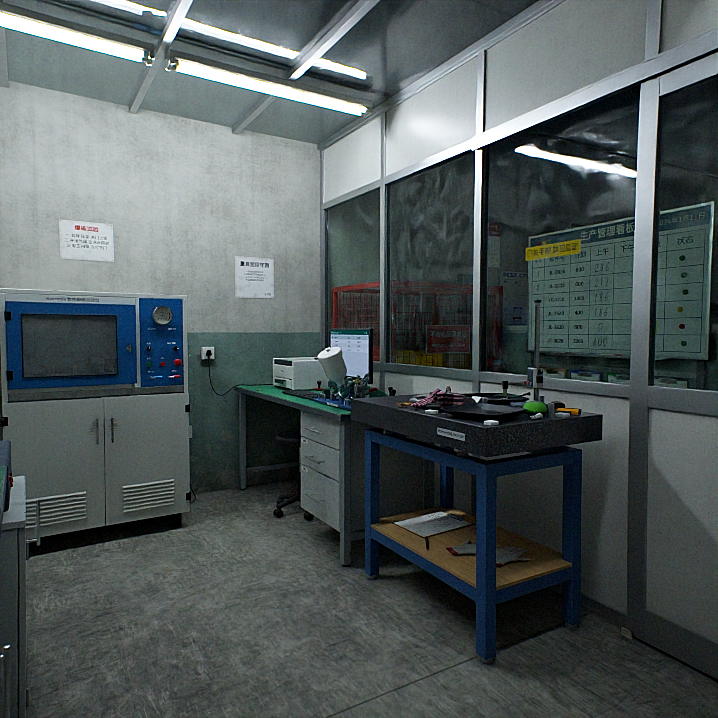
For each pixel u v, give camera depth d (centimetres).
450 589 250.8
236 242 403.5
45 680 188.9
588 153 595.8
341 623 221.9
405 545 234.5
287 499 350.8
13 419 282.0
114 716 171.1
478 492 195.2
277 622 222.7
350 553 274.1
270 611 231.3
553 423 200.6
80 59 349.2
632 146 632.8
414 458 297.6
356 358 338.8
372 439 255.0
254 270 410.9
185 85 381.3
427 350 390.5
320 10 430.2
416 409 223.1
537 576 207.0
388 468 289.1
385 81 462.6
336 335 360.0
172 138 378.2
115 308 303.3
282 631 216.2
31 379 285.1
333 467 279.5
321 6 430.5
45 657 201.8
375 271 465.5
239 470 405.1
